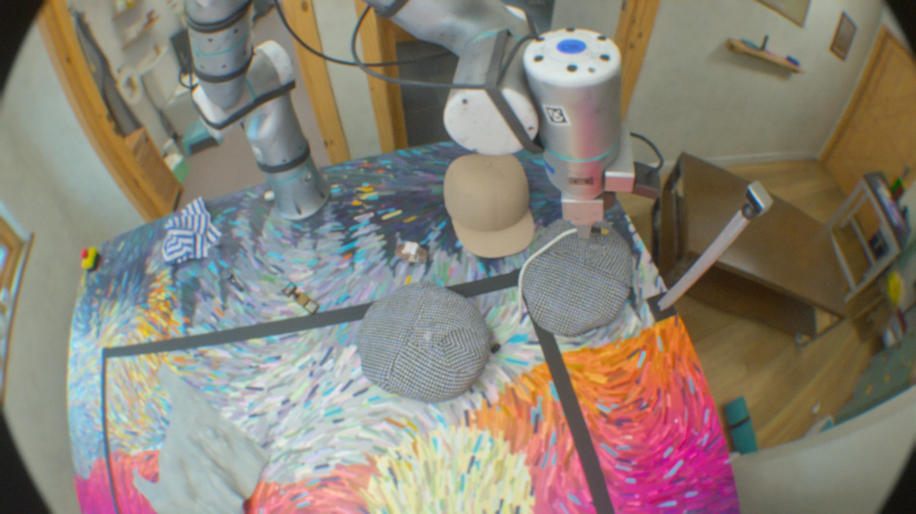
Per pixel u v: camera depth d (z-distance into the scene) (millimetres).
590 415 613
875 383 772
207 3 263
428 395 564
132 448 484
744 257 1181
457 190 777
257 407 602
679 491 509
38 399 464
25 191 555
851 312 1444
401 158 958
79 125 675
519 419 613
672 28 1146
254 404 605
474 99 339
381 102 1218
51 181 735
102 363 587
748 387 1300
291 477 533
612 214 865
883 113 1168
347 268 777
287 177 750
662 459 552
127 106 1366
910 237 1076
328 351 676
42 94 422
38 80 361
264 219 850
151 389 583
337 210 863
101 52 967
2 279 407
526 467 564
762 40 1176
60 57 396
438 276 770
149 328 668
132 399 557
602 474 548
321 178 866
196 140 2072
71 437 414
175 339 661
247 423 581
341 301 735
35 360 528
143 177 1161
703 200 1334
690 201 1326
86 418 477
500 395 638
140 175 1124
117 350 619
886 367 755
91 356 589
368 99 1208
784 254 1191
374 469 558
